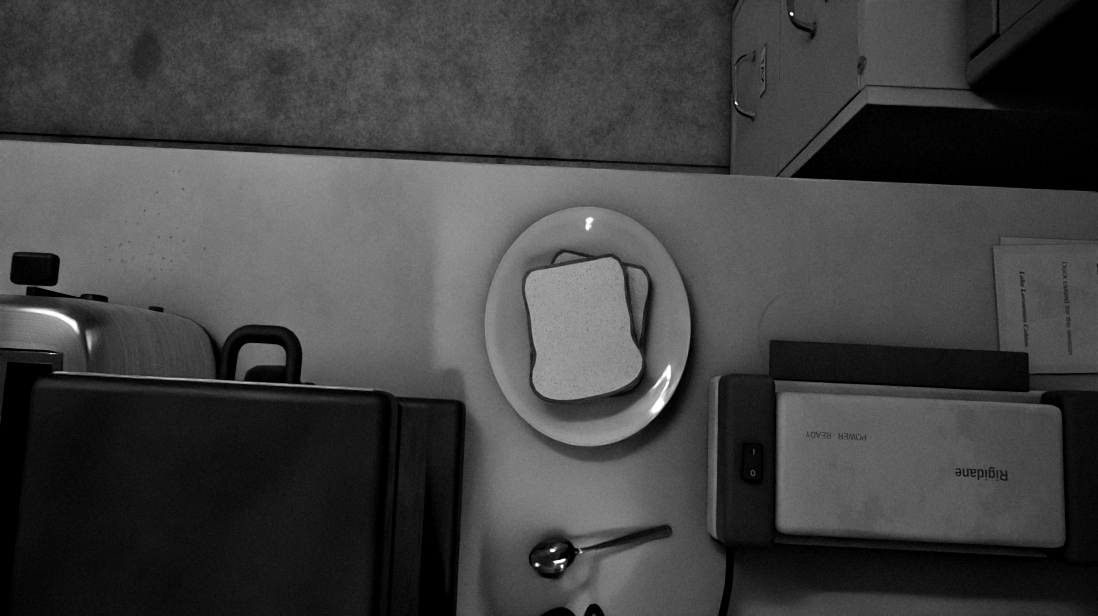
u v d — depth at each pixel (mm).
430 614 610
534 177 716
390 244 711
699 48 1675
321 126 1666
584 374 661
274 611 352
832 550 678
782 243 707
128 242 714
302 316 705
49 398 364
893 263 704
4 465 512
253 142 1664
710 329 700
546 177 716
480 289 706
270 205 716
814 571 676
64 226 716
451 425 650
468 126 1663
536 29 1684
